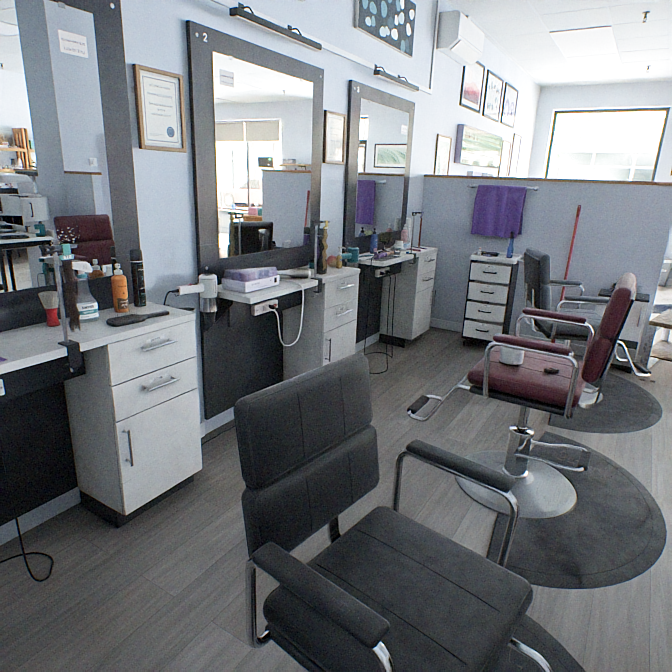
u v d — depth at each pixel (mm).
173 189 2337
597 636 1660
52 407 2000
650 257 3996
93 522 2101
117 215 2085
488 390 2232
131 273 2124
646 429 3109
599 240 4157
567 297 3184
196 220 2474
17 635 1583
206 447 2709
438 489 2420
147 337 1937
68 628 1614
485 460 2627
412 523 1370
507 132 7035
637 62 6394
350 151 3544
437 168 5041
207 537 2041
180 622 1651
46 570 1842
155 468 2100
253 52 2568
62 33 1762
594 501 2360
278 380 3318
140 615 1671
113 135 2003
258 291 2550
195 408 2237
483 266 4259
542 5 4509
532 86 7753
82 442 2054
